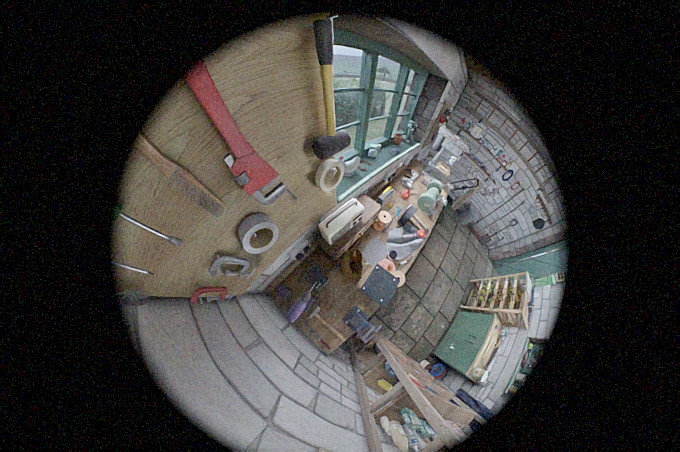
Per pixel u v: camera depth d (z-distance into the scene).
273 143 0.195
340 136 0.239
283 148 0.223
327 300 0.794
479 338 0.719
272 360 0.350
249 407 0.113
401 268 0.856
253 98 0.092
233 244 0.294
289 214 0.424
